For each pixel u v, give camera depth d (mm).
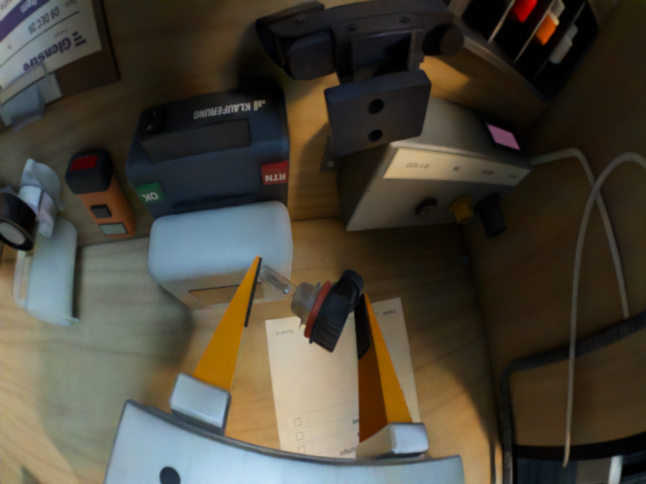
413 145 182
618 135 110
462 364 358
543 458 229
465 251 434
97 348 262
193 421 69
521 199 296
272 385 305
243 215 193
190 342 301
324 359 328
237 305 109
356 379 326
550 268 248
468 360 362
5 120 77
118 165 207
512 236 320
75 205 225
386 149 183
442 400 333
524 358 280
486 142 211
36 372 205
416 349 355
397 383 111
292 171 290
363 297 150
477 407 336
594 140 151
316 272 367
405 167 202
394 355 346
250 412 288
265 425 286
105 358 262
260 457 60
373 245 399
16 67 58
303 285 135
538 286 270
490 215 273
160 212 185
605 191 146
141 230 317
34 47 62
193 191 175
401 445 84
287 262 198
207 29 134
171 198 175
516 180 247
